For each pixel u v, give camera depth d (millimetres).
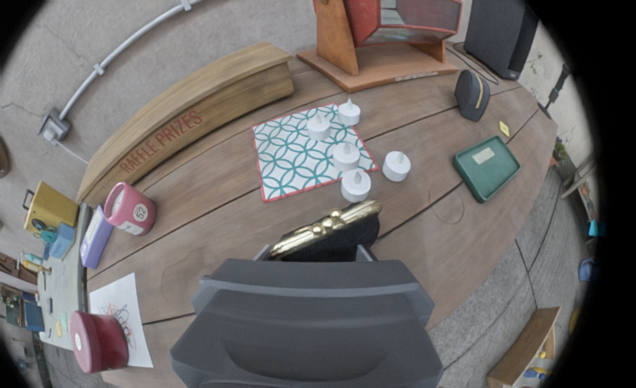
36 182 315
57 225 331
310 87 365
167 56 368
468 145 225
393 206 220
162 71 399
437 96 288
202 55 419
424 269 177
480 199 176
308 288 68
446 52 390
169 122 290
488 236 161
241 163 305
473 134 230
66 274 329
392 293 60
